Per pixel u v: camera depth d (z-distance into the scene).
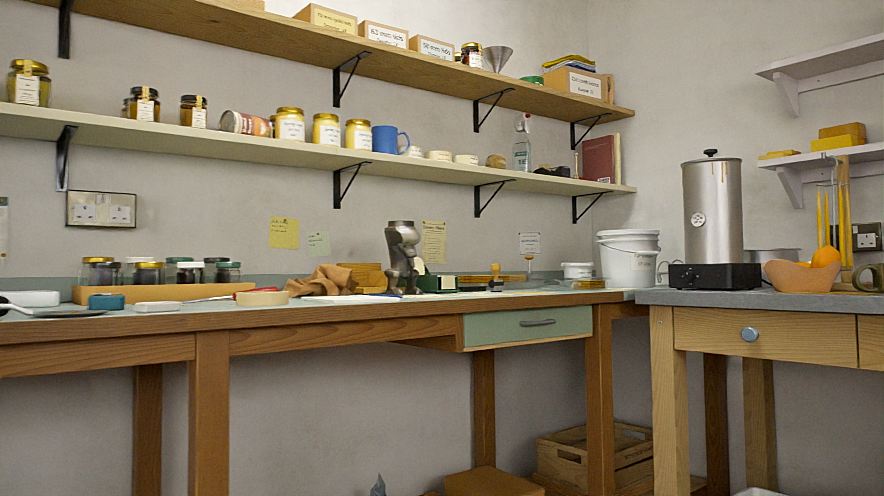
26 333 0.828
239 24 1.494
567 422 2.446
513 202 2.306
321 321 1.107
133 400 1.425
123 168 1.468
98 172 1.434
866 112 1.791
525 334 1.498
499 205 2.259
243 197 1.650
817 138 1.896
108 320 0.891
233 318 1.006
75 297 1.293
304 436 1.730
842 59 1.741
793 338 1.370
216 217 1.602
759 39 2.045
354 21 1.682
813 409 1.892
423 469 1.988
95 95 1.437
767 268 1.453
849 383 1.814
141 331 0.918
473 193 2.179
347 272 1.503
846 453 1.818
